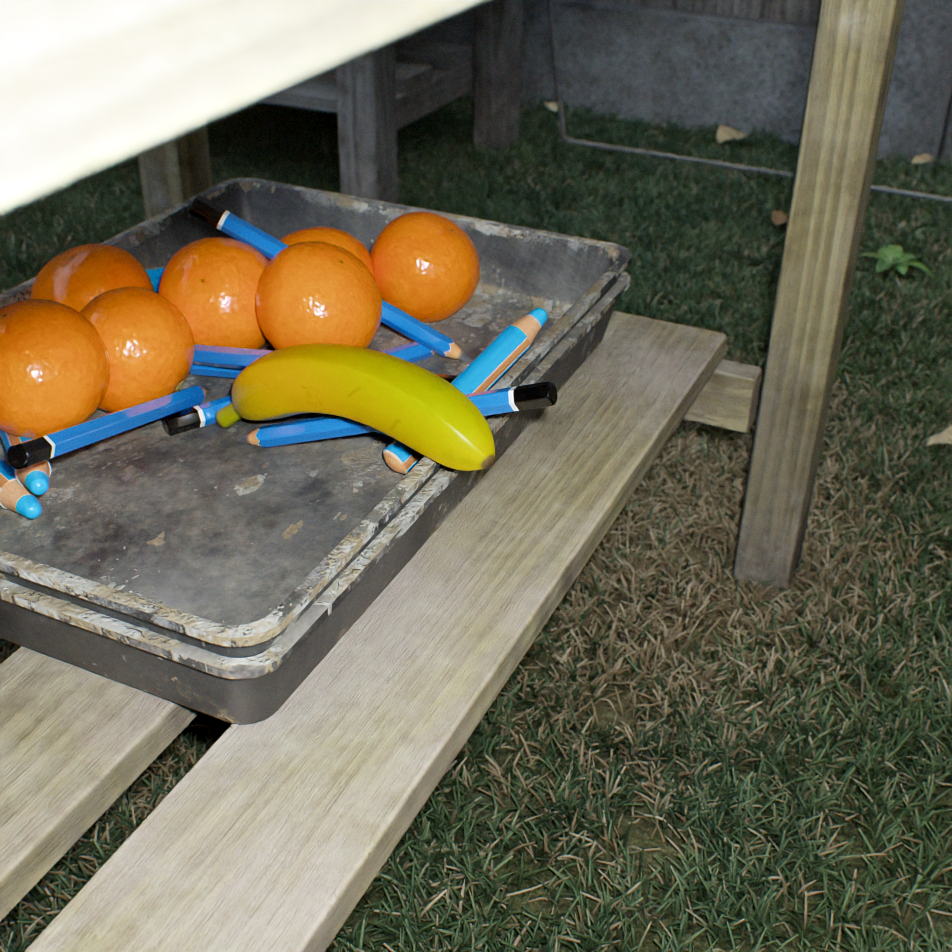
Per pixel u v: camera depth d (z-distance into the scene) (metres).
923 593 0.856
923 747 0.724
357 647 0.516
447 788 0.694
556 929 0.615
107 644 0.469
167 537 0.548
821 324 0.748
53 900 0.612
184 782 0.450
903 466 0.981
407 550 0.547
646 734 0.723
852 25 0.659
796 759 0.721
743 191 1.516
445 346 0.686
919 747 0.728
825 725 0.741
